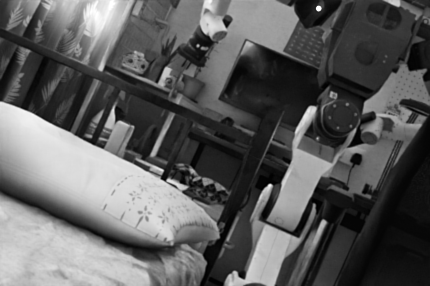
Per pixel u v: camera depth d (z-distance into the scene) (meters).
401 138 3.009
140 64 3.317
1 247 1.038
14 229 1.164
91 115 3.897
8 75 2.738
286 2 2.875
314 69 3.630
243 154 3.177
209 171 3.805
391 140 3.678
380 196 1.243
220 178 3.796
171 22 3.869
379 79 2.747
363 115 3.047
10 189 1.398
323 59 2.888
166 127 3.232
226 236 1.818
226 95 3.672
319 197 3.703
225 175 3.794
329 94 2.728
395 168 1.224
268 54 3.658
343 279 1.261
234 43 3.822
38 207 1.409
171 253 1.569
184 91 3.669
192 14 3.857
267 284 2.829
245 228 3.768
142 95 1.865
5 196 1.398
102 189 1.363
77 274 1.069
